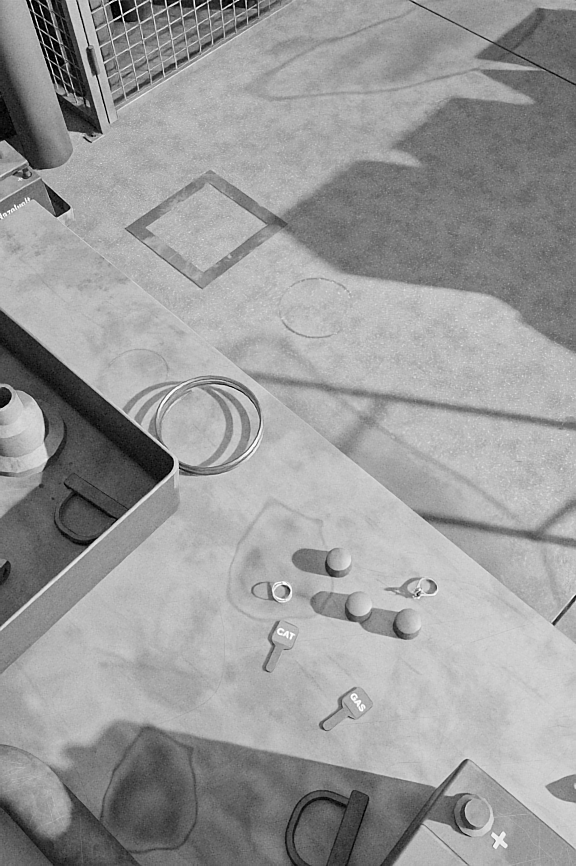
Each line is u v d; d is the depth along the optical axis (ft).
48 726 2.439
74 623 2.601
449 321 6.697
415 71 8.391
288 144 7.870
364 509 2.779
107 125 7.977
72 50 7.860
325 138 7.899
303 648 2.539
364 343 6.605
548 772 2.334
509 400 6.282
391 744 2.385
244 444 2.926
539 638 2.534
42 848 2.164
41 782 2.232
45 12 8.045
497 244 7.121
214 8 9.044
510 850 1.777
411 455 6.056
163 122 8.090
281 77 8.403
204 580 2.664
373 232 7.238
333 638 2.552
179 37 8.786
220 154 7.824
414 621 2.503
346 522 2.756
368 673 2.493
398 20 8.853
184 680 2.498
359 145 7.833
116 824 2.296
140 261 7.138
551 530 5.713
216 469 2.808
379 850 2.243
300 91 8.278
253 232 7.280
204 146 7.890
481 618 2.572
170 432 2.961
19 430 2.748
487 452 6.051
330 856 2.207
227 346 6.629
